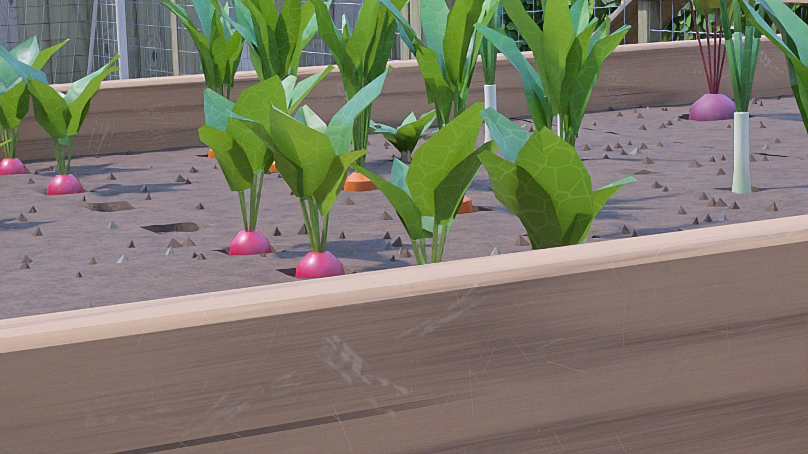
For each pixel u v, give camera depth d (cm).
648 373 71.4
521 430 68.8
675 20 664.6
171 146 164.2
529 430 69.0
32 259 109.4
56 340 59.6
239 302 63.5
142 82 162.4
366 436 65.6
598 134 165.5
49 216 127.1
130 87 161.6
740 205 122.7
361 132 135.3
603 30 115.0
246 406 63.1
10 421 59.1
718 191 128.8
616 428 70.9
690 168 141.3
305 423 64.3
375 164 148.6
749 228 75.4
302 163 99.9
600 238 112.4
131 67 692.2
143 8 689.6
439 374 66.7
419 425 66.6
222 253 109.3
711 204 122.6
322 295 64.4
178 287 99.5
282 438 63.9
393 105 174.6
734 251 72.7
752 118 173.8
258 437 63.5
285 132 98.6
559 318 69.0
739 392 73.7
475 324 67.2
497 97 180.1
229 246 112.8
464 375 67.3
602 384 70.3
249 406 63.2
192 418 62.2
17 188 140.9
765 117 174.4
